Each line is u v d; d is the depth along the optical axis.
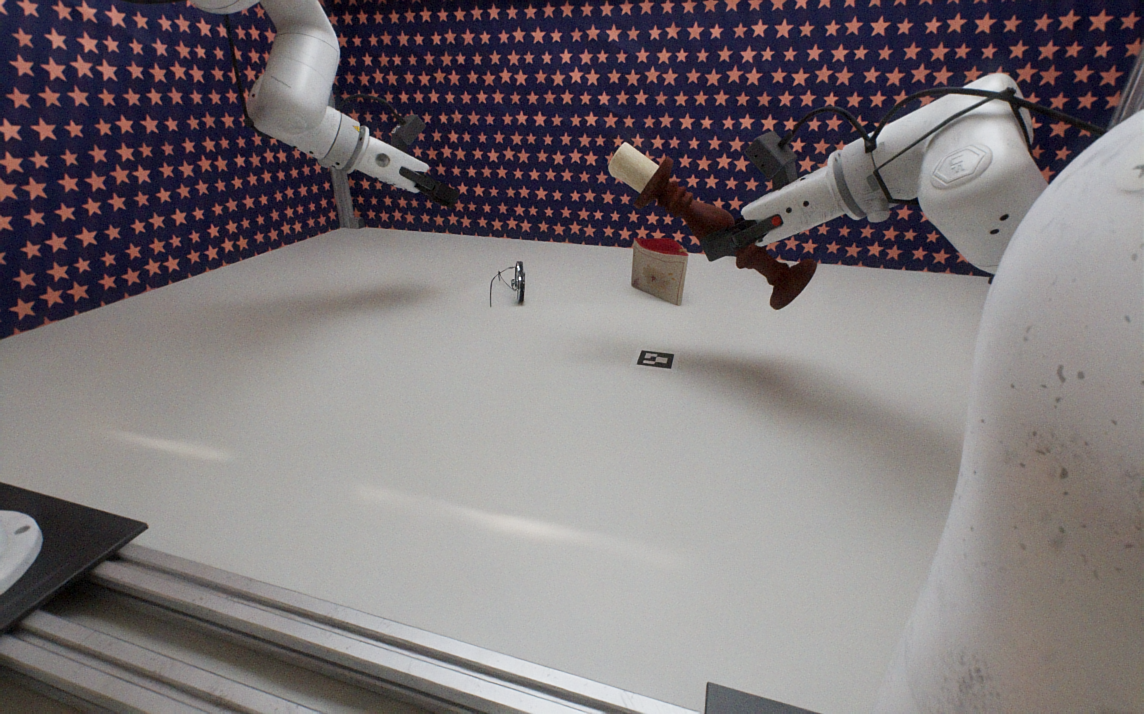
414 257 1.207
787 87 1.055
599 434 0.581
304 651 0.332
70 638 0.329
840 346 0.787
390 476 0.516
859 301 0.959
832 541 0.443
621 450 0.555
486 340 0.802
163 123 0.983
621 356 0.754
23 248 0.810
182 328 0.838
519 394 0.658
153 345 0.782
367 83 1.302
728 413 0.620
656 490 0.499
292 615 0.350
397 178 0.802
